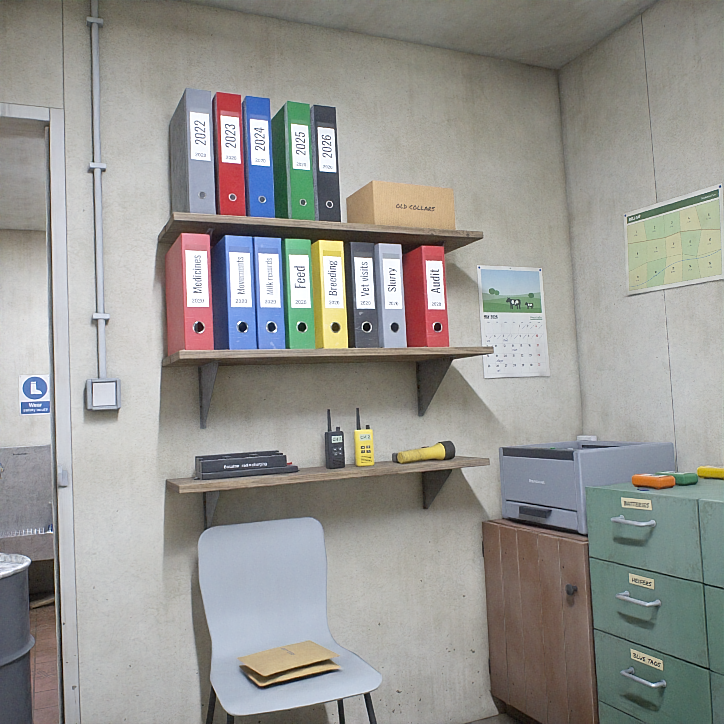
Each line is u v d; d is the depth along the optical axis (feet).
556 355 9.178
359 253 7.085
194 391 7.286
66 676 6.598
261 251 6.678
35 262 16.135
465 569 8.401
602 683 6.678
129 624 6.863
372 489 7.999
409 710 7.976
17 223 15.542
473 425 8.595
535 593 7.575
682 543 5.808
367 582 7.890
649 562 6.131
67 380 6.801
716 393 7.408
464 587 8.378
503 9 8.005
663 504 5.981
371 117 8.354
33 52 6.901
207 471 6.768
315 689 5.714
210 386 6.911
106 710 6.719
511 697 8.003
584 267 9.181
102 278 6.927
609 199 8.748
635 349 8.418
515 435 8.829
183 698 7.010
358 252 7.082
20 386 15.804
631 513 6.314
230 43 7.723
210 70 7.609
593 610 6.772
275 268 6.719
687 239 7.690
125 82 7.238
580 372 9.291
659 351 8.089
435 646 8.167
